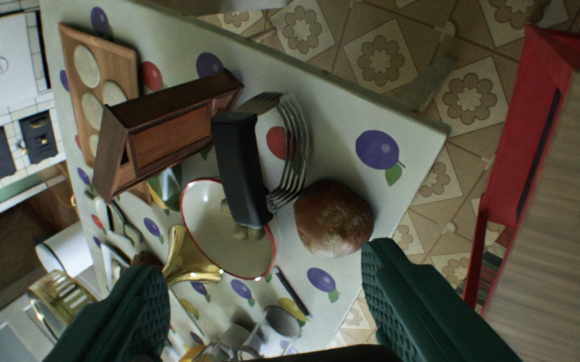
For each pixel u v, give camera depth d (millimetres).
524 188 855
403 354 88
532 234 309
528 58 736
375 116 352
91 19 500
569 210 282
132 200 691
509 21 839
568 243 295
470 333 69
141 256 740
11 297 2679
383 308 105
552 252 307
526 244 316
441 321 74
